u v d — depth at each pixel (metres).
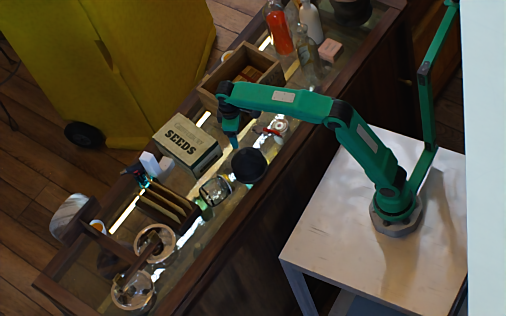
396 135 3.051
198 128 2.943
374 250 2.837
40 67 3.993
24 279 4.172
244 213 2.832
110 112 4.197
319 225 2.933
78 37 3.682
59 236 2.637
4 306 4.116
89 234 2.710
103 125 4.322
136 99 3.975
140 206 2.884
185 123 2.967
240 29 4.709
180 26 4.255
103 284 4.059
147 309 2.710
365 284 2.781
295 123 3.689
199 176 2.934
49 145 4.582
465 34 0.178
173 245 2.749
